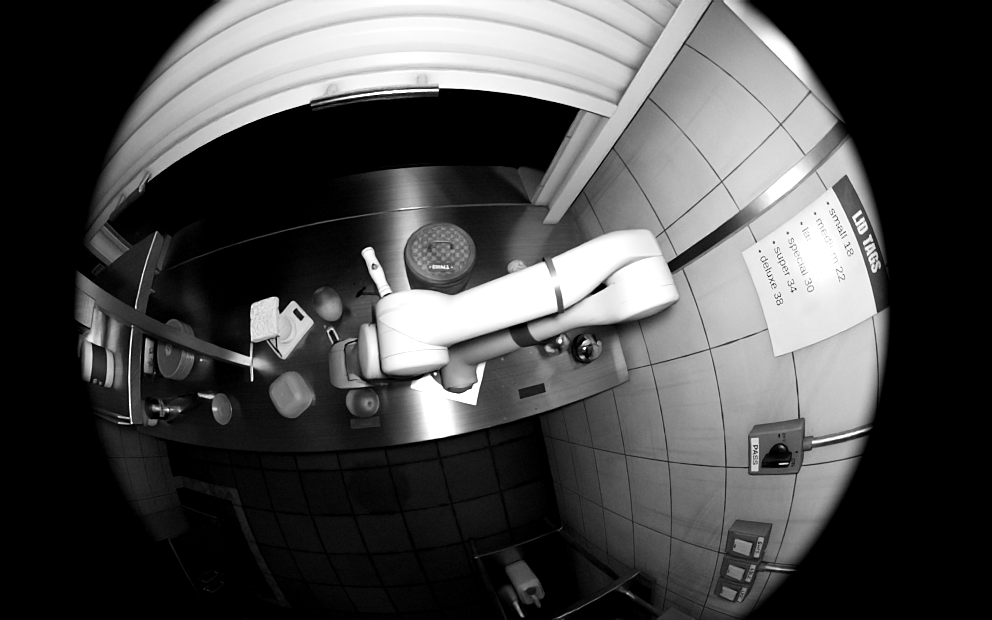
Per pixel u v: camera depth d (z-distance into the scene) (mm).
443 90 1292
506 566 902
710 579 209
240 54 113
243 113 197
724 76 190
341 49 196
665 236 504
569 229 798
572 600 826
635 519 599
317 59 195
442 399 550
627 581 459
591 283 172
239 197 1373
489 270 682
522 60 285
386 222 672
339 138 1754
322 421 473
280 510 916
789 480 148
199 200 1267
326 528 963
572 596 841
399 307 213
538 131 652
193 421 351
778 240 221
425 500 1177
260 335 377
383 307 218
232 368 446
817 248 141
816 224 133
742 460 288
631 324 666
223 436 376
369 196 687
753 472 229
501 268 692
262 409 440
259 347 486
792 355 212
